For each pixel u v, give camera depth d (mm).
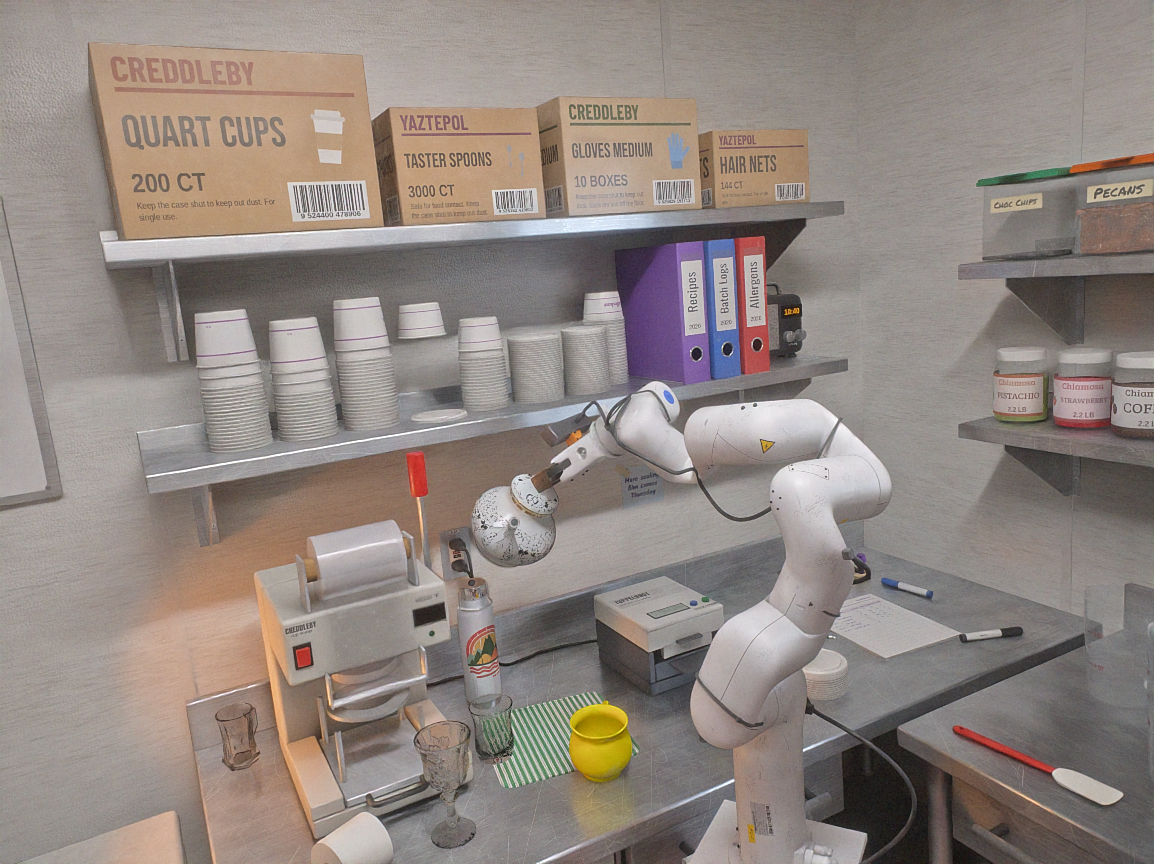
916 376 2273
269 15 1613
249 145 1372
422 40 1750
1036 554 2051
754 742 1176
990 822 1443
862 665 1798
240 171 1370
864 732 1585
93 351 1547
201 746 1694
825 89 2251
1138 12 1680
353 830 1261
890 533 2442
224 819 1464
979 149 2013
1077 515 1946
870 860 1161
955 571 2265
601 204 1682
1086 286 1846
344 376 1589
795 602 1065
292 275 1688
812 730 1574
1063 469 1919
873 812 2387
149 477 1359
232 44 1590
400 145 1495
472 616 1701
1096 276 1824
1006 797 1382
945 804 1553
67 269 1513
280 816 1458
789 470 1038
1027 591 2089
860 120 2303
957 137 2058
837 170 2304
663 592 1882
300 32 1642
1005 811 1413
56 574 1564
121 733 1648
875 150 2275
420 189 1520
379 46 1712
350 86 1435
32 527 1537
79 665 1600
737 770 1194
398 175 1500
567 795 1443
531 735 1630
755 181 1869
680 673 1767
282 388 1533
